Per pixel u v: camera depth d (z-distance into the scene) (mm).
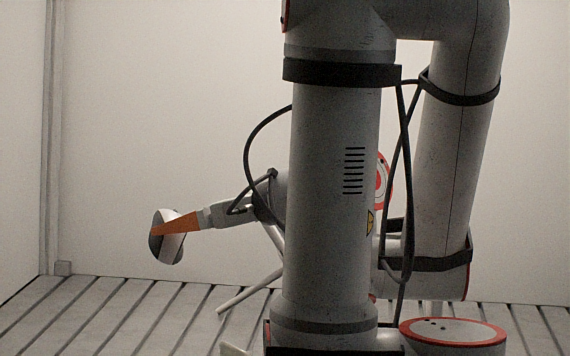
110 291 2387
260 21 2416
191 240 2486
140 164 2473
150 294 2382
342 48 1241
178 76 2443
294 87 1295
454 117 1353
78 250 2507
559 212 2423
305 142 1281
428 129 1384
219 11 2419
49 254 2481
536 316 2360
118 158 2474
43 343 2011
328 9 1237
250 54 2426
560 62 2383
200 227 1640
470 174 1410
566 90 2390
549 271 2441
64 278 2482
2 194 2207
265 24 2416
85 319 2174
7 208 2244
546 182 2417
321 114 1268
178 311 2267
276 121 2441
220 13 2420
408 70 2408
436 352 1307
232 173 2461
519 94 2398
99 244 2502
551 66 2386
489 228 2438
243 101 2440
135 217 2488
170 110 2453
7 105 2203
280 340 1314
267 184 1626
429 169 1409
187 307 2299
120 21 2437
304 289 1302
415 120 2420
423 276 1502
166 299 2350
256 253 2480
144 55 2442
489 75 1324
